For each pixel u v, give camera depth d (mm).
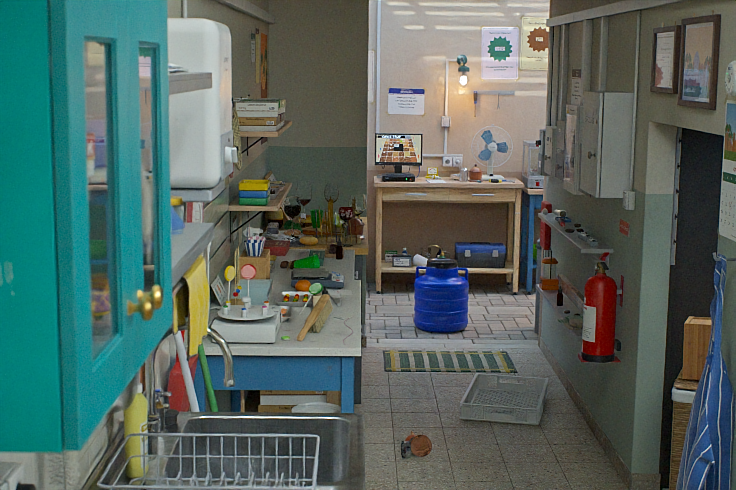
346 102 7163
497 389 6452
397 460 5302
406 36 9287
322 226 6801
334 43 7106
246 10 5315
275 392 5113
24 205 1191
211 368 3771
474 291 9283
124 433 2547
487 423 5863
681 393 4417
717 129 3788
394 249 9563
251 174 6021
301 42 7104
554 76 6984
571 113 5918
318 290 4264
